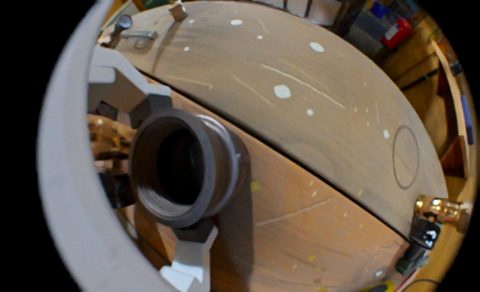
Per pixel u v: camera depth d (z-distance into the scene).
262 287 0.081
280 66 0.088
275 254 0.083
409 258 0.057
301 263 0.082
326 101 0.086
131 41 0.101
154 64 0.094
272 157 0.086
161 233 0.086
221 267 0.083
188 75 0.091
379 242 0.079
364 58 0.086
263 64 0.088
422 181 0.078
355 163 0.084
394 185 0.081
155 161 0.051
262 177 0.085
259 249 0.083
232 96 0.088
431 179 0.077
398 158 0.082
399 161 0.081
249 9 0.093
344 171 0.084
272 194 0.085
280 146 0.086
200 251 0.050
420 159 0.080
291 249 0.082
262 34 0.090
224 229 0.085
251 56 0.089
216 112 0.097
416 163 0.080
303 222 0.083
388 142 0.083
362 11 1.023
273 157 0.085
